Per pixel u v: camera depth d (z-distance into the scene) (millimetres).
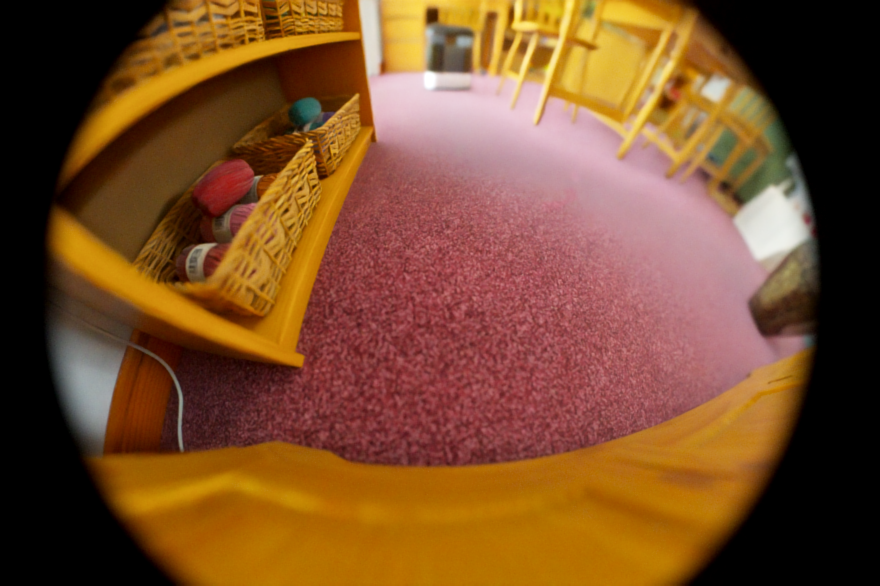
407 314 334
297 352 295
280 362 245
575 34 1190
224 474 98
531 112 954
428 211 457
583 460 161
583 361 299
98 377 113
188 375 254
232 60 104
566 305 350
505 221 450
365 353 301
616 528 60
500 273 379
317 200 368
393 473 179
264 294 242
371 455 232
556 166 614
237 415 238
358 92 494
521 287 365
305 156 293
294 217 295
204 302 190
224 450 138
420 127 720
